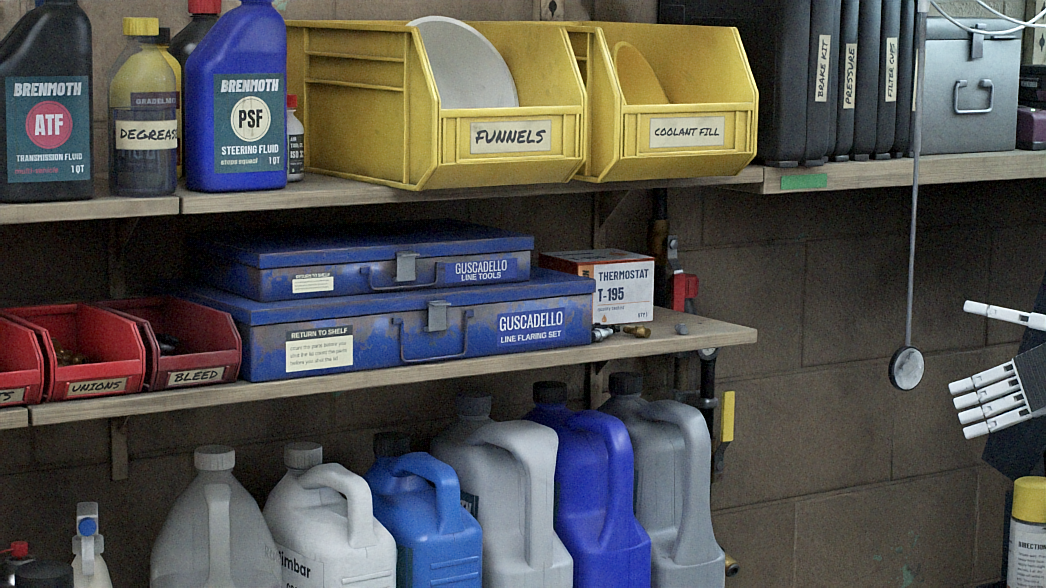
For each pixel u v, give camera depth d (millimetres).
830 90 2550
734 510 2996
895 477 3179
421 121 2167
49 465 2365
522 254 2377
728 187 2597
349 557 2345
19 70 1974
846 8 2585
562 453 2583
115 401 2071
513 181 2244
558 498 2581
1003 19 2810
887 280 3107
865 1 2610
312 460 2449
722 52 2402
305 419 2551
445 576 2422
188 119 2128
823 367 3059
